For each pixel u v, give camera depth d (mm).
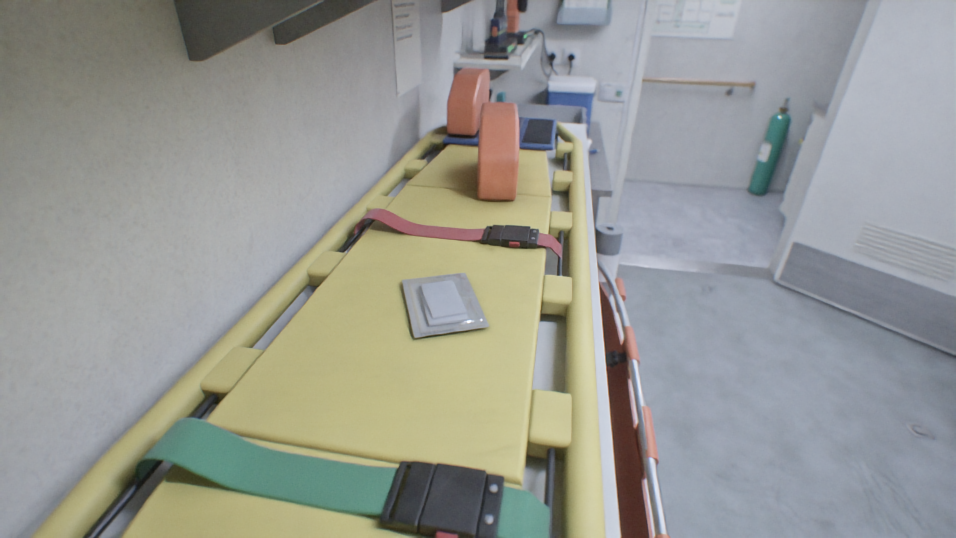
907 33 2139
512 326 549
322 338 524
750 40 3747
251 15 465
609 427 481
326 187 833
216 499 360
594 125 2610
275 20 463
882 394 2124
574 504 366
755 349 2376
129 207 447
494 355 505
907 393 2132
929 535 1574
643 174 4403
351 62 879
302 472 379
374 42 974
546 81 2654
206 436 386
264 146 644
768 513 1631
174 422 439
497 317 563
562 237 778
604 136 2741
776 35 3701
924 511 1647
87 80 395
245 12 465
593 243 827
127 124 436
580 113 2094
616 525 393
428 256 687
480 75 1192
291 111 699
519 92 2708
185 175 511
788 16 3629
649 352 2342
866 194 2429
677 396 2092
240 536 336
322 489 367
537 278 640
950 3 2011
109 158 422
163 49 466
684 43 3838
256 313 565
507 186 843
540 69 2629
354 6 602
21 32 344
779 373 2229
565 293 620
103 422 443
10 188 347
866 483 1737
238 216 605
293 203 731
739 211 3858
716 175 4290
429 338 527
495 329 543
